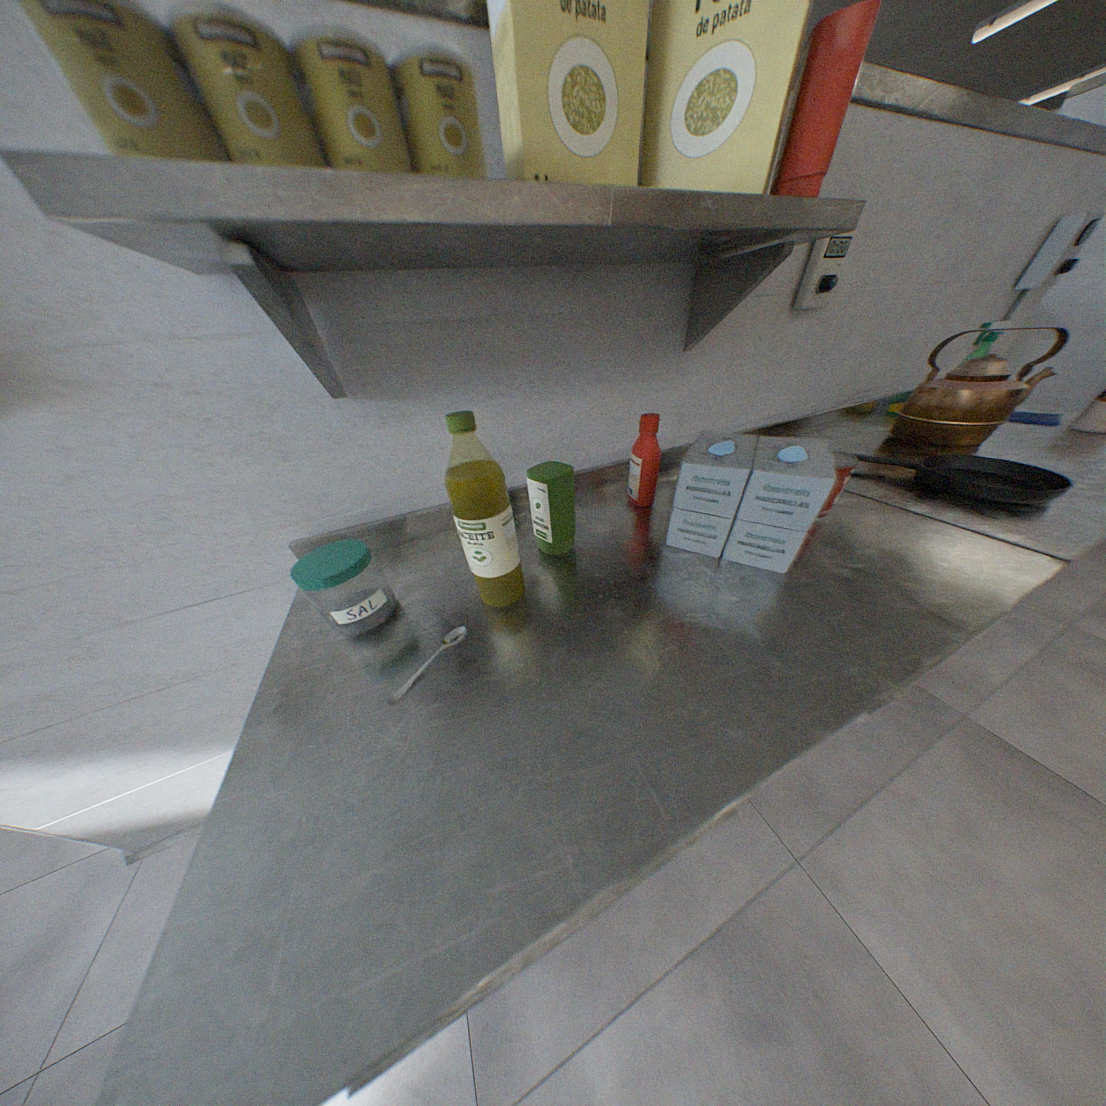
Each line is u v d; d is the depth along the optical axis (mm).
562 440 758
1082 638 1260
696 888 790
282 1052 188
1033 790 892
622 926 749
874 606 428
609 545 597
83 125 327
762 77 382
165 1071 186
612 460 853
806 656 375
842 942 705
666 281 654
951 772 941
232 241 299
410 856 256
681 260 613
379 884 244
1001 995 637
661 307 679
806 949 701
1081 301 1790
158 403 456
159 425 469
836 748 1015
